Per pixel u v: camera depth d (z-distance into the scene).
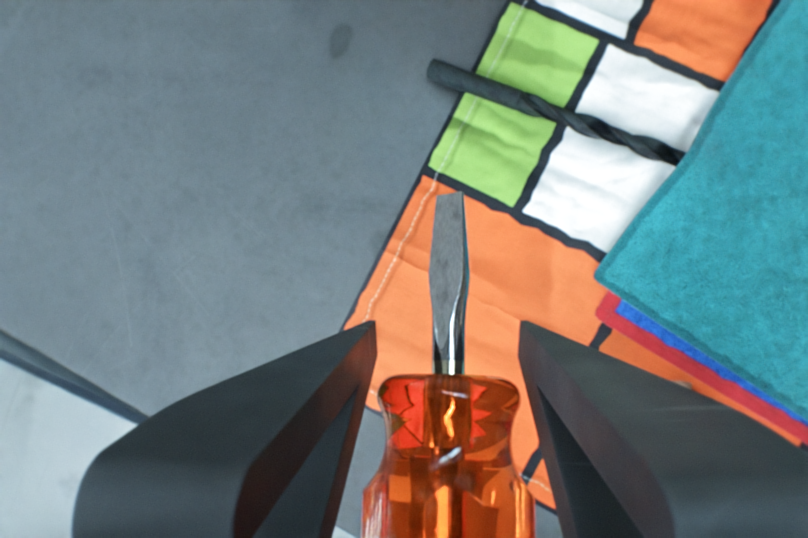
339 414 0.125
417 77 0.315
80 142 0.342
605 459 0.087
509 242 0.306
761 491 0.067
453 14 0.313
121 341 0.337
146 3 0.338
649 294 0.291
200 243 0.331
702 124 0.284
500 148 0.307
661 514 0.069
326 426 0.107
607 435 0.086
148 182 0.336
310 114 0.323
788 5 0.285
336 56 0.322
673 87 0.295
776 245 0.283
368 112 0.319
